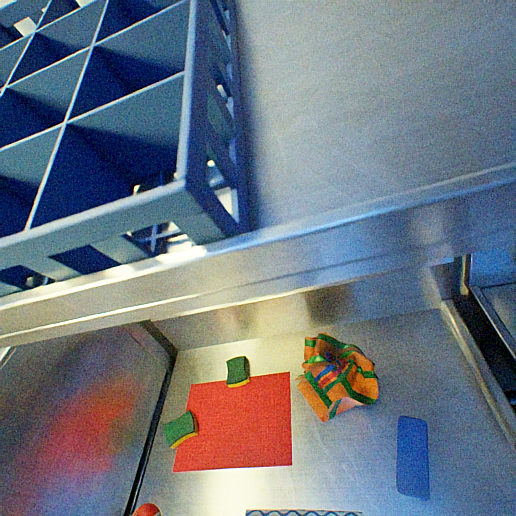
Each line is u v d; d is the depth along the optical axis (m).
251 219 0.264
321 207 0.245
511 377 1.249
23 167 0.299
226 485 0.769
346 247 0.198
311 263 0.214
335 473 0.710
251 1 0.444
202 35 0.250
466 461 0.649
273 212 0.259
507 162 0.211
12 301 0.242
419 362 0.824
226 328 1.044
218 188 0.285
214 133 0.225
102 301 0.245
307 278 0.235
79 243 0.195
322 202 0.247
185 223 0.186
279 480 0.738
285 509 0.690
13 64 0.446
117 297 0.241
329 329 0.994
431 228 0.186
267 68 0.356
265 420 0.851
